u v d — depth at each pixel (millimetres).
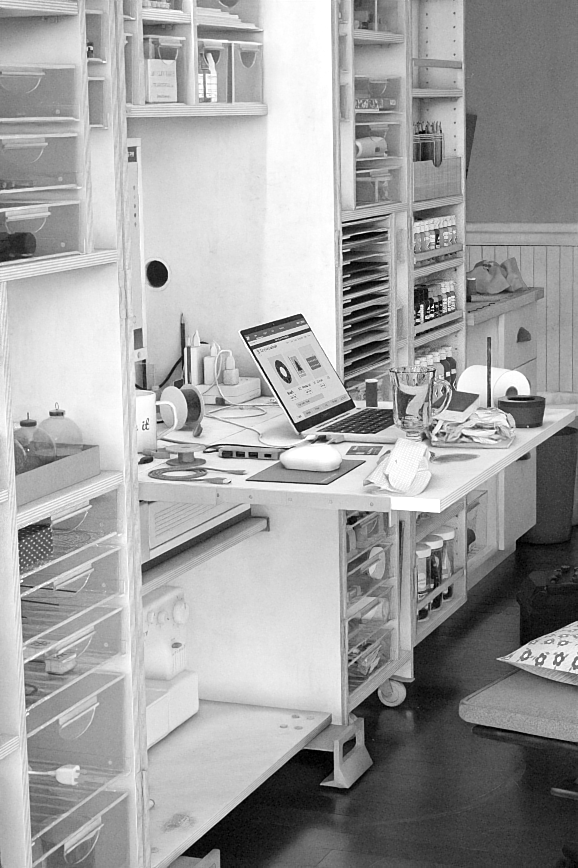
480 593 5213
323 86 3660
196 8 3378
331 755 3924
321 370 3514
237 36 3708
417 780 3768
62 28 2704
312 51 3656
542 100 6075
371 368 3965
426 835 3481
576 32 6000
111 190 2816
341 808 3624
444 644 4723
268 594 3881
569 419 3528
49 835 2898
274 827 3534
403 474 2836
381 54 4087
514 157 6138
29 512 2621
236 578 3901
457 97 4493
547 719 2746
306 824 3546
